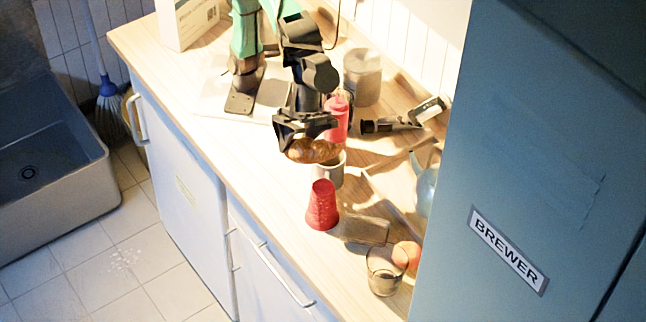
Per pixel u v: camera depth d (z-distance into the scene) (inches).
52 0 108.71
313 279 67.16
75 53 117.19
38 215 104.12
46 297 104.59
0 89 112.49
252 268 83.15
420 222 71.04
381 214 71.75
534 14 32.41
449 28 51.41
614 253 33.86
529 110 34.41
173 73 82.84
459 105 38.64
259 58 76.29
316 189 67.85
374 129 77.25
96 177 106.50
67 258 108.70
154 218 113.55
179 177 91.35
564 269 37.41
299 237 69.90
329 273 67.59
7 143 119.01
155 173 100.42
